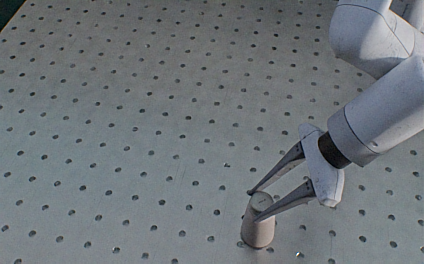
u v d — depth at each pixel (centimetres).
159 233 73.0
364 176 80.1
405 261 69.8
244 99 92.5
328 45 103.7
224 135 86.3
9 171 81.0
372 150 50.0
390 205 76.2
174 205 76.3
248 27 108.1
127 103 91.9
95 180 79.7
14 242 72.0
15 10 206.5
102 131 87.0
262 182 64.8
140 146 84.6
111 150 84.0
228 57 102.0
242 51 102.4
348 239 72.2
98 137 86.1
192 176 80.2
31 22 109.6
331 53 101.8
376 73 51.6
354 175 80.2
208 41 104.7
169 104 91.6
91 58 100.9
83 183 79.3
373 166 81.5
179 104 91.6
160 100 92.4
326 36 105.8
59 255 70.6
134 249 71.2
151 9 113.0
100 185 79.0
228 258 70.2
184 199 77.1
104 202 76.7
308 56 101.2
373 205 76.2
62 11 112.5
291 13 111.7
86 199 77.1
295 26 108.3
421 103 44.9
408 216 74.9
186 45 103.8
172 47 103.3
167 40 105.0
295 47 103.2
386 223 74.0
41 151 83.9
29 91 94.2
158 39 105.2
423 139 85.6
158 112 90.2
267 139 85.6
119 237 72.5
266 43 104.2
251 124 88.1
